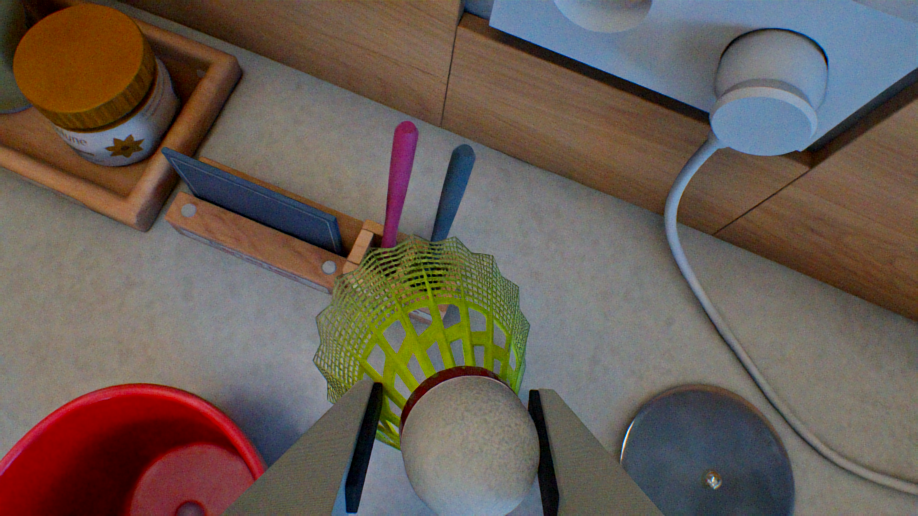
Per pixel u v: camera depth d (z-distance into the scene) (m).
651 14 0.221
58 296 0.312
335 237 0.287
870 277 0.333
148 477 0.282
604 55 0.250
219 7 0.337
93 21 0.292
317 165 0.351
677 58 0.236
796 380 0.339
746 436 0.320
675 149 0.299
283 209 0.277
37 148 0.330
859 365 0.345
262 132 0.354
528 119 0.323
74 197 0.312
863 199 0.276
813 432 0.330
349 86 0.363
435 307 0.140
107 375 0.302
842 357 0.346
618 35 0.237
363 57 0.329
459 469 0.099
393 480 0.300
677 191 0.287
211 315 0.317
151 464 0.284
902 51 0.193
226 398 0.305
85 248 0.321
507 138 0.348
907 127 0.227
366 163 0.354
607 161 0.331
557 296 0.340
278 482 0.095
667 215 0.306
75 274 0.316
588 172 0.349
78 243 0.322
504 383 0.116
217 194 0.297
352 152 0.356
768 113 0.202
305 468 0.099
